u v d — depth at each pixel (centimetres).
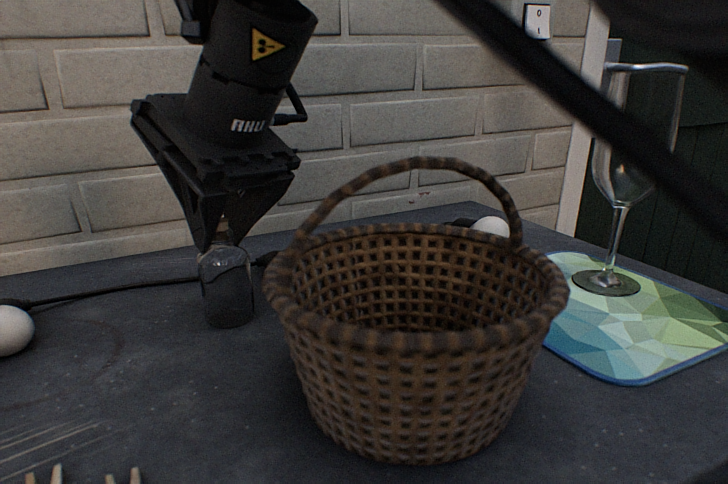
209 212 36.8
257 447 30.5
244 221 41.7
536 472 28.6
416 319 39.3
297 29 30.7
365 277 38.1
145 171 57.0
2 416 33.0
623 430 31.6
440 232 37.1
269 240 62.6
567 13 74.1
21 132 50.2
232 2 29.6
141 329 43.3
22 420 32.7
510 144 78.5
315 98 62.4
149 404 34.2
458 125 72.9
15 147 50.5
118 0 49.6
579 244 60.7
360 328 23.9
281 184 39.4
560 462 29.2
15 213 52.6
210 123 34.7
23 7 46.6
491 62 71.4
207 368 38.0
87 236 56.8
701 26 8.5
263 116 35.3
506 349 24.8
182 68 54.5
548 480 28.0
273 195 40.0
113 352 40.1
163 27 52.6
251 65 31.6
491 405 27.3
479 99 73.2
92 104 52.1
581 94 11.4
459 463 29.3
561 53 76.3
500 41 12.8
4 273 54.1
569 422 32.4
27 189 52.4
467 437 28.2
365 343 23.4
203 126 35.0
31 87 49.2
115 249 58.3
